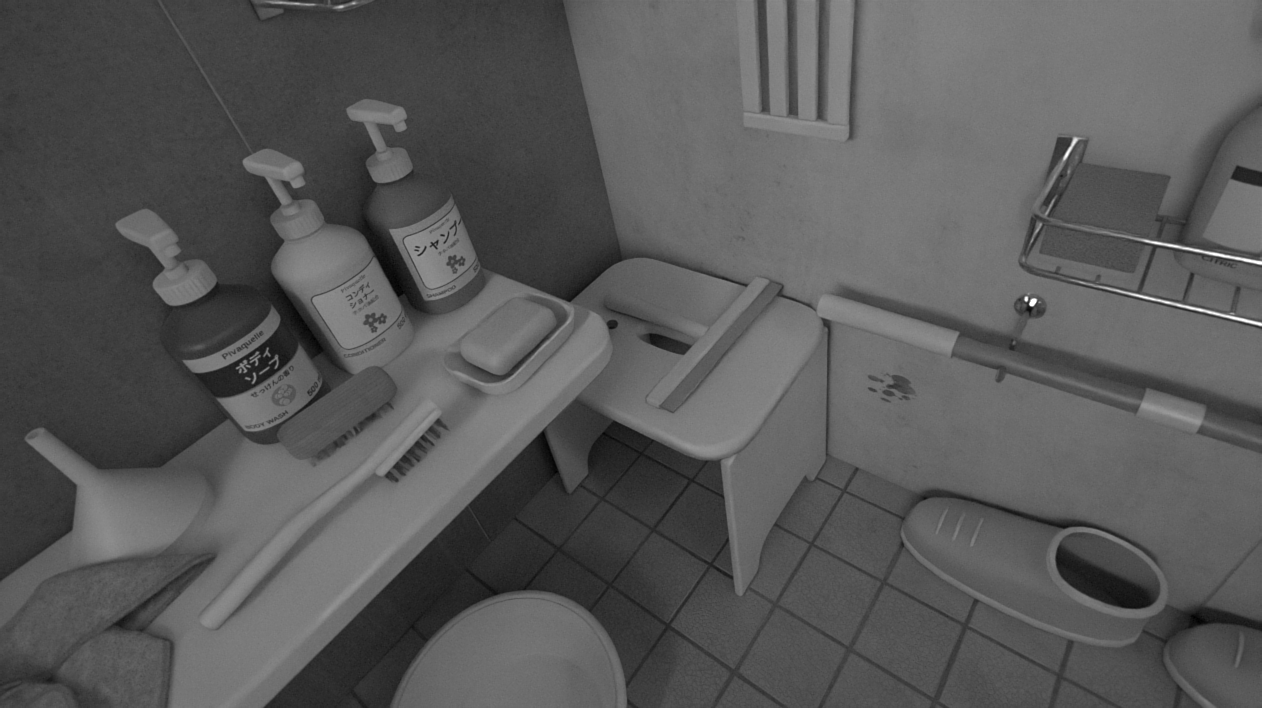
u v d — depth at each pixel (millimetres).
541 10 738
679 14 671
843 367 844
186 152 513
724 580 863
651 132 799
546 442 997
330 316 552
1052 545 723
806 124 614
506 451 516
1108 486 700
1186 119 464
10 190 440
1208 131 461
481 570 935
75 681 407
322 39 566
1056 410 682
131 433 544
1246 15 413
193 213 530
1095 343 610
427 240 597
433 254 607
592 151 876
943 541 790
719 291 844
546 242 861
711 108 720
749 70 618
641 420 702
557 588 895
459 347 583
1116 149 503
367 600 449
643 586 876
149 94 483
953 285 667
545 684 797
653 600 859
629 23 718
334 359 597
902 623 785
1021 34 495
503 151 758
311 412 523
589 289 895
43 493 509
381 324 584
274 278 597
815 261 763
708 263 884
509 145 762
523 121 768
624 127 823
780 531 902
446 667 772
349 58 588
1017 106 527
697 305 831
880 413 854
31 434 434
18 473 492
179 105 500
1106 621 693
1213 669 649
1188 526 669
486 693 801
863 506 909
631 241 961
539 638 811
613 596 872
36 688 406
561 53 781
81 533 463
